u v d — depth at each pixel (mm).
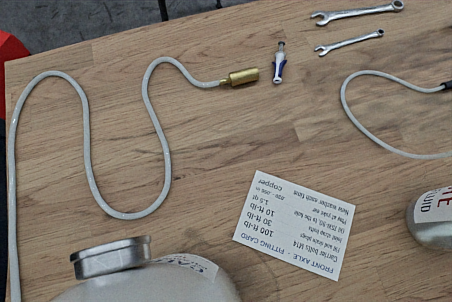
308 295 326
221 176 372
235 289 294
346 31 447
